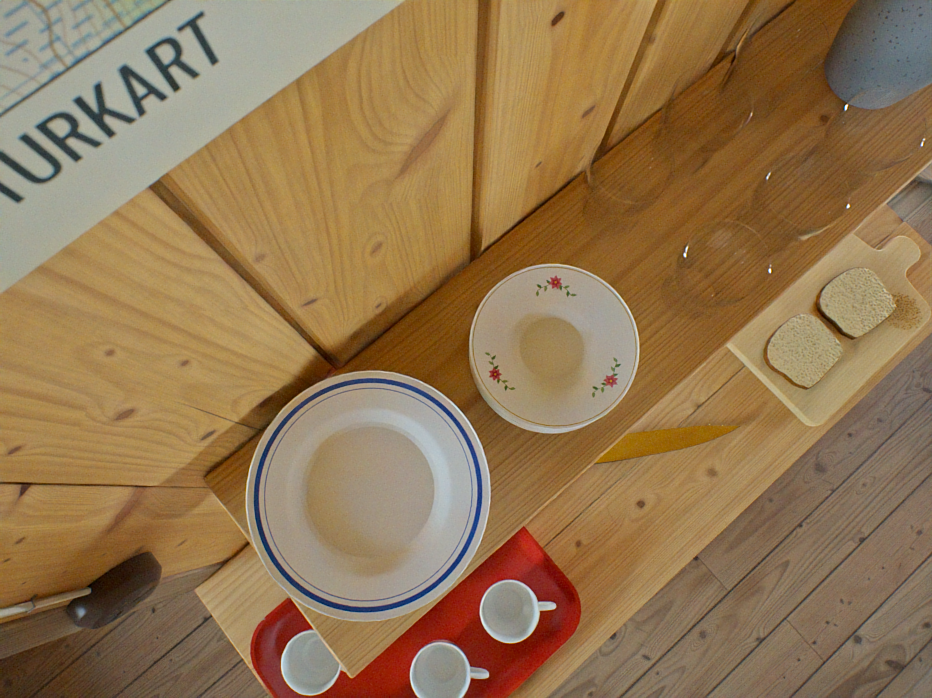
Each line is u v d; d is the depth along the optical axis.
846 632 1.671
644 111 0.601
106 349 0.298
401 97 0.300
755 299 0.582
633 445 0.999
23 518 0.382
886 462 1.766
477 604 0.957
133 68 0.187
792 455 1.004
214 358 0.385
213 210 0.270
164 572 0.750
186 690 1.653
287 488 0.498
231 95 0.222
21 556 0.421
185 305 0.316
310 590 0.477
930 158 0.611
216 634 1.682
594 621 0.953
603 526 0.983
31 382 0.278
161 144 0.218
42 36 0.162
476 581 0.965
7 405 0.279
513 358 0.530
